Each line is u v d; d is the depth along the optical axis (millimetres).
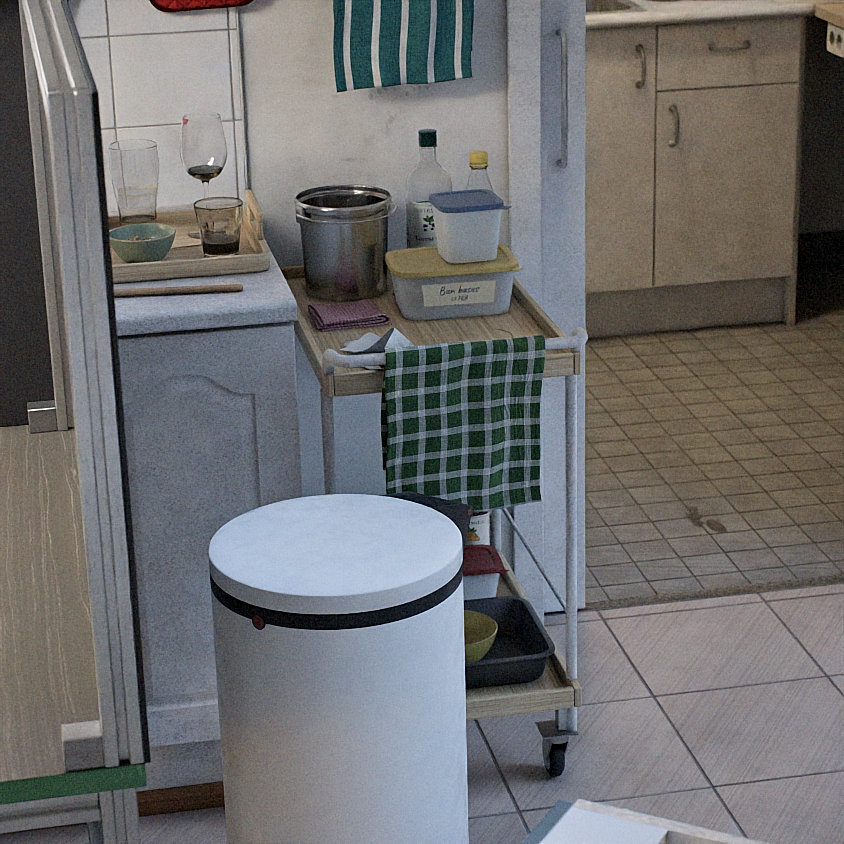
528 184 3894
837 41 5514
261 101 3758
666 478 4933
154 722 3454
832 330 5933
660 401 5424
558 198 3970
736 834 3475
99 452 2058
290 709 2816
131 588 2103
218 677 2924
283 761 2849
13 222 3013
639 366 5685
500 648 3728
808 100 6365
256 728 2857
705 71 5660
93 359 2025
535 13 3791
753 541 4582
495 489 3318
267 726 2843
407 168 3851
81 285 1999
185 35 3685
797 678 3983
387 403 3228
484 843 3469
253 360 3281
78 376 2019
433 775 2900
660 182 5740
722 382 5548
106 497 2074
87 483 2056
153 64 3691
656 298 5926
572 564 3498
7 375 3085
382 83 3723
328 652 2775
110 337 2013
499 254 3645
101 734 2156
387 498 3033
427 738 2873
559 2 3846
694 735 3788
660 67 5632
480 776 3671
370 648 2781
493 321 3571
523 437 3299
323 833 2870
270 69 3742
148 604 3383
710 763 3694
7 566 2641
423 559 2828
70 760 2153
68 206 1962
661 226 5782
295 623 2768
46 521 2773
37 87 2918
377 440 4017
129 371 3248
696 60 5645
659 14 5554
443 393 3243
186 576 3380
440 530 2917
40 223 2981
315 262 3689
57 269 3017
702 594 4331
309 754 2831
